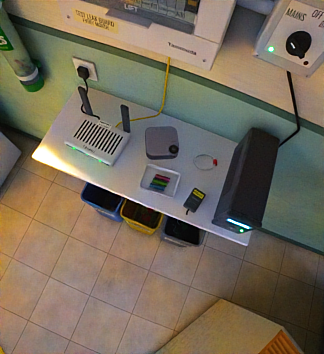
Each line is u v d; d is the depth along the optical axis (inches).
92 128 31.00
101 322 56.30
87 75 30.76
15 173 67.24
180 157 32.15
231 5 13.72
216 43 16.65
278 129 27.65
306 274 63.91
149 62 26.00
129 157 31.58
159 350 54.43
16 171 67.47
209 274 62.28
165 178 30.23
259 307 60.16
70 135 30.45
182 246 59.15
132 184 30.39
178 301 59.43
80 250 61.79
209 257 63.79
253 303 60.42
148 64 26.34
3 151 59.80
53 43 28.56
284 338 30.91
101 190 60.48
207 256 63.84
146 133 31.41
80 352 53.61
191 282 61.27
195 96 28.39
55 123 32.46
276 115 25.77
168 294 59.85
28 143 70.72
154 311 58.19
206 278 61.87
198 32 16.31
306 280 63.34
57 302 56.96
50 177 67.73
